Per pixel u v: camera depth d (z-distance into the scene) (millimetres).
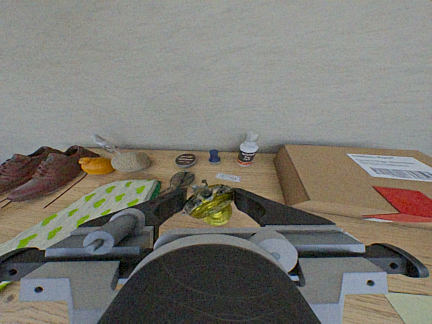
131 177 302
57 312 132
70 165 315
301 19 125
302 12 121
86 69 200
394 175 167
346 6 115
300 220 62
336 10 117
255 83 185
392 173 170
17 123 379
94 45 168
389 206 134
